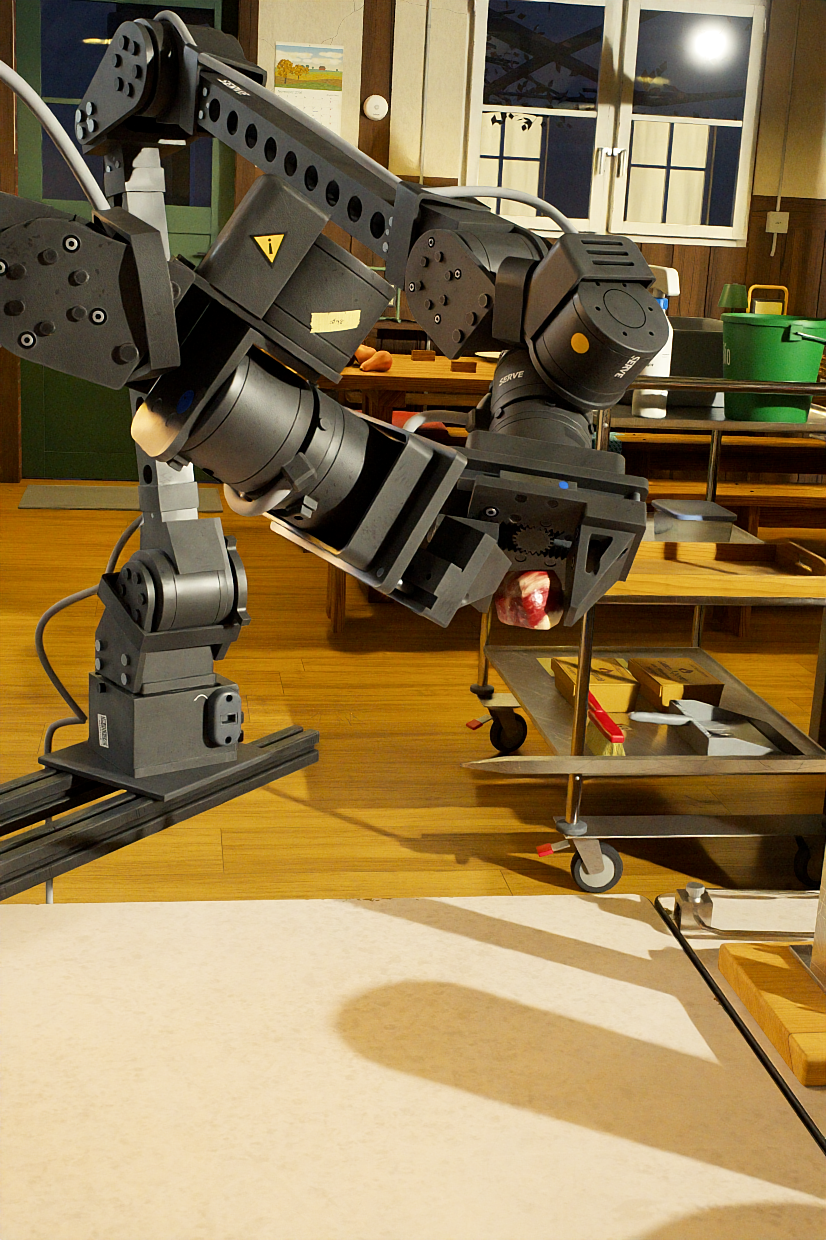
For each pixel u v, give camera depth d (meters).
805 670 4.577
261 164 1.039
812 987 0.983
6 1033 0.919
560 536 0.822
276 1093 0.870
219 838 3.121
